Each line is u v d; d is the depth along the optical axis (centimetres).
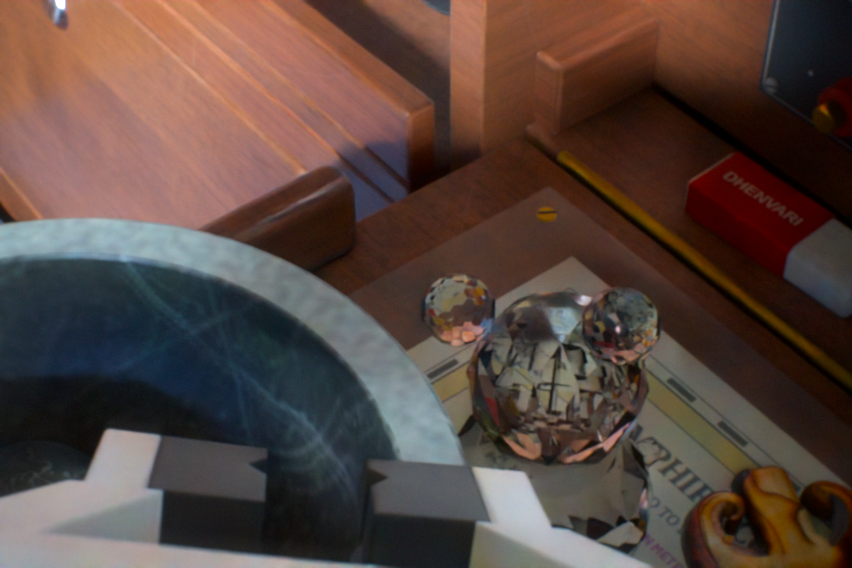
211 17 54.2
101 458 11.9
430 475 12.7
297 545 26.9
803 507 34.4
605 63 44.9
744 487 34.9
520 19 43.0
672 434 37.3
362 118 47.6
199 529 11.5
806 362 39.1
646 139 45.5
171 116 62.3
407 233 42.7
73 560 7.6
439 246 42.3
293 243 40.1
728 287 40.7
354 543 25.6
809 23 39.8
